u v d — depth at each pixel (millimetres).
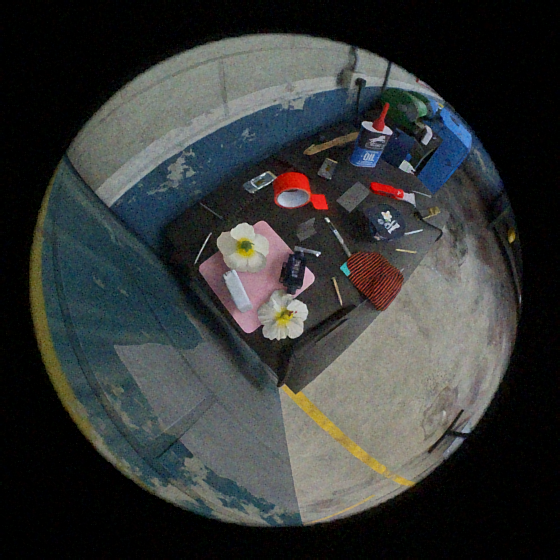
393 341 1267
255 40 195
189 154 445
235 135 491
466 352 1231
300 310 493
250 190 576
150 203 479
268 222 565
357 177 617
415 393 1169
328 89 500
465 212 1587
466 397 1114
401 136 503
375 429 1111
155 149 360
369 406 1158
